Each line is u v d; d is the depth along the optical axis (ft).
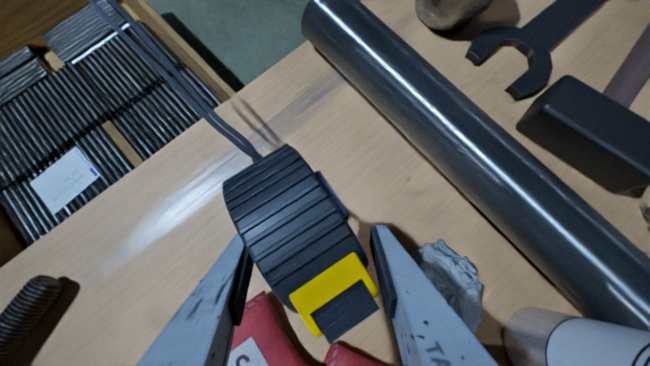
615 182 0.778
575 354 0.515
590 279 0.624
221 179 0.870
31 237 2.924
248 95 0.944
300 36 4.492
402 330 0.256
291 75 0.959
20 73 3.596
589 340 0.507
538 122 0.797
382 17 1.009
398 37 0.791
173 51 3.638
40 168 3.198
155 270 0.805
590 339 0.508
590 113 0.740
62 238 0.838
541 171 0.667
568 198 0.647
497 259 0.784
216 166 0.882
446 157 0.733
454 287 0.651
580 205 0.645
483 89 0.922
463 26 0.973
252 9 4.662
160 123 3.294
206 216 0.841
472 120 0.702
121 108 3.438
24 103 3.412
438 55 0.961
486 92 0.919
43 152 3.234
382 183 0.851
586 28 0.971
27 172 3.190
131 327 0.768
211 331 0.230
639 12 0.981
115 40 3.703
